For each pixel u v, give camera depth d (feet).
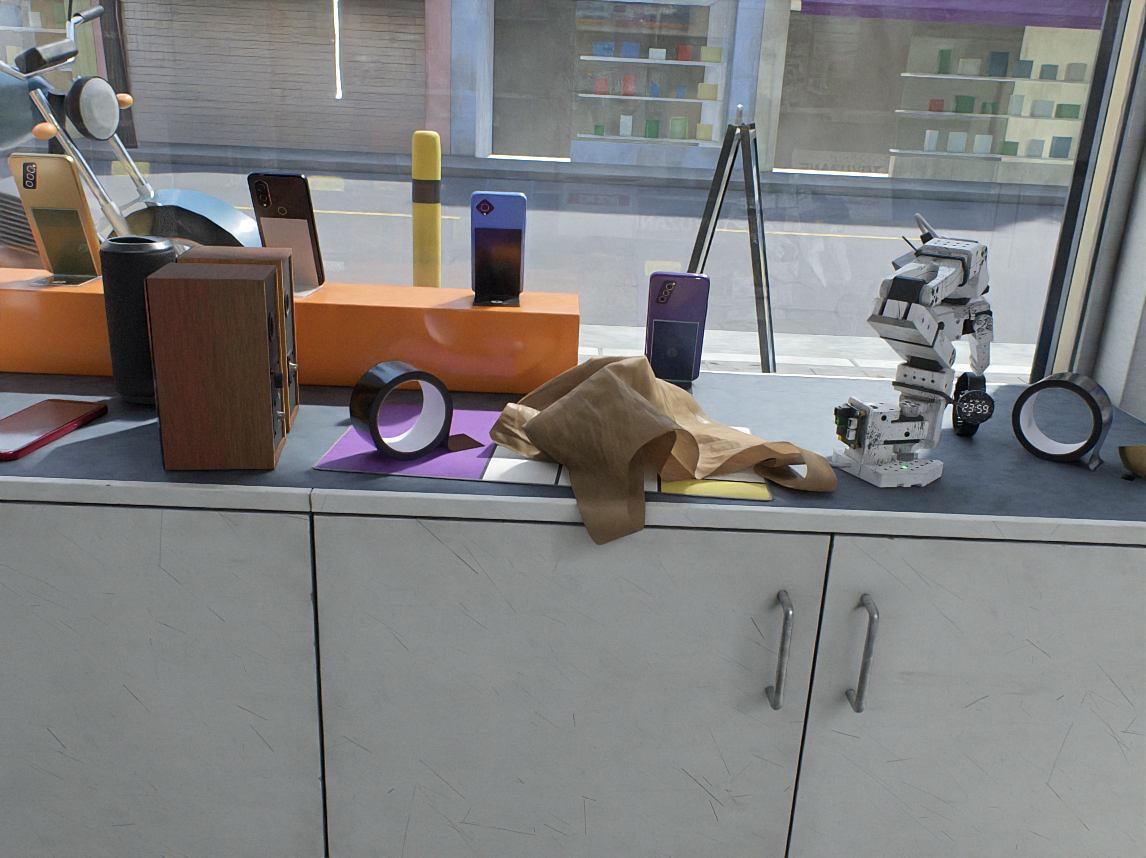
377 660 3.221
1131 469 3.505
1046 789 3.414
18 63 8.343
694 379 4.414
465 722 3.303
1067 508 3.191
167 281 2.934
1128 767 3.387
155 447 3.326
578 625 3.186
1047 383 3.579
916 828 3.464
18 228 9.216
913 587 3.152
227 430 3.110
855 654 3.230
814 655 3.260
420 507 3.038
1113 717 3.320
